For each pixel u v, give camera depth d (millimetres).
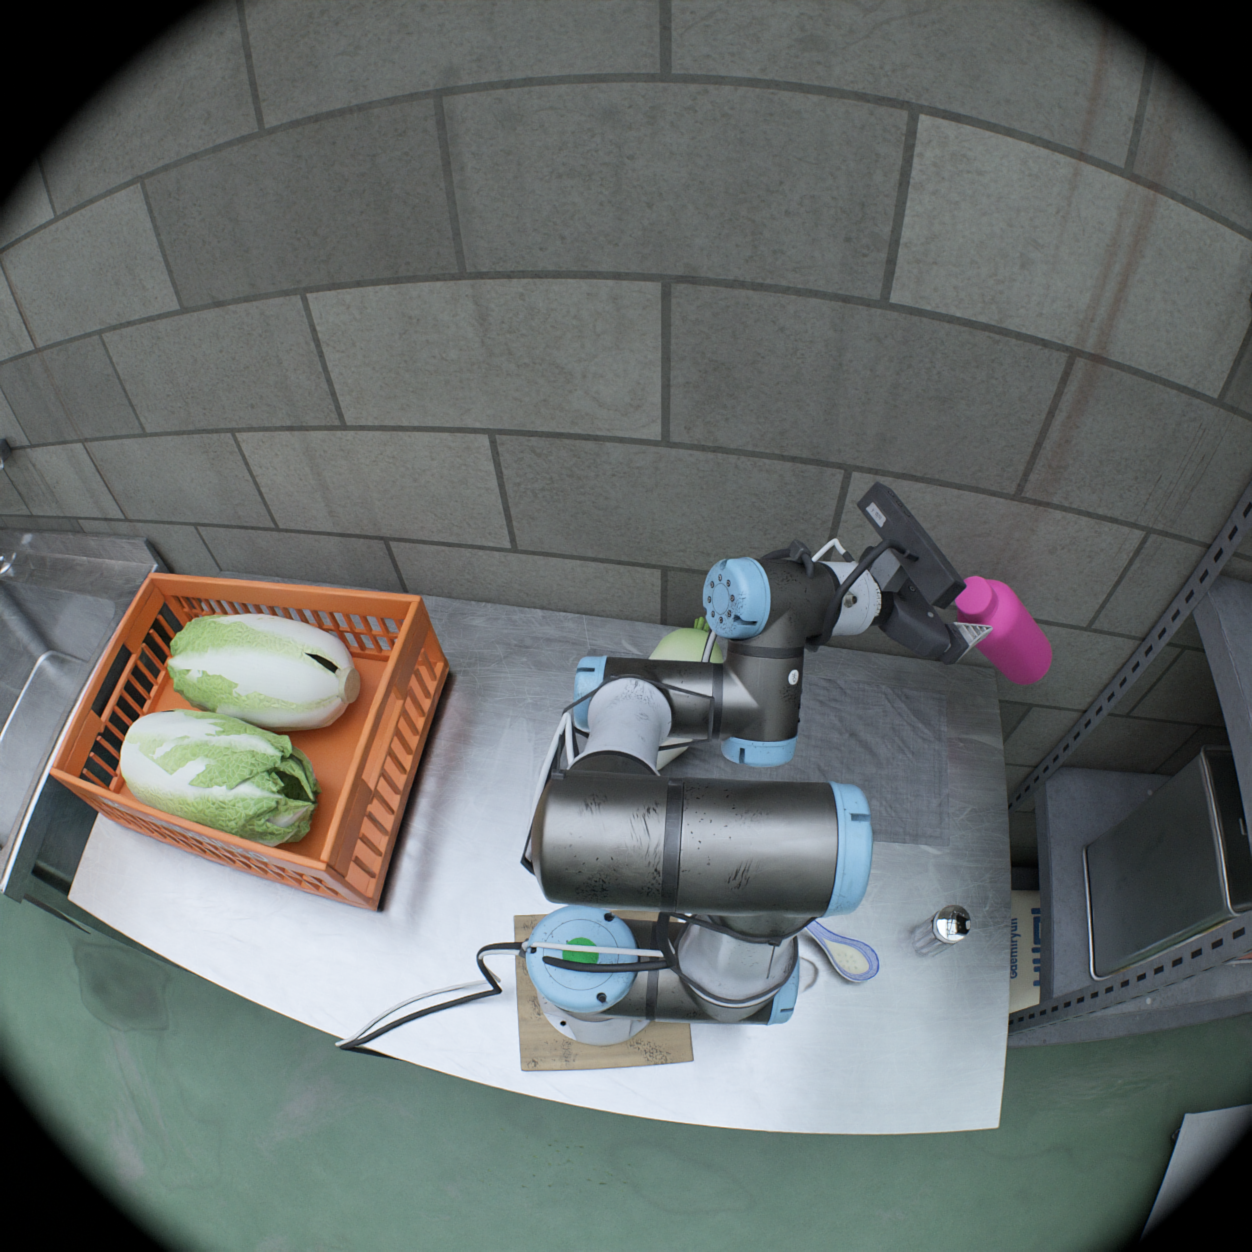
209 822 670
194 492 925
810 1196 1151
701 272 570
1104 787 1068
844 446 699
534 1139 1255
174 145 459
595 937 514
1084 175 394
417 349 681
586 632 971
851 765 842
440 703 904
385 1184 1153
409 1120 1264
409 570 997
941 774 829
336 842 630
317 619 870
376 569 1009
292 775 782
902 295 546
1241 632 615
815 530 803
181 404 775
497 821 806
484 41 400
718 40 385
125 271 592
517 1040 650
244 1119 1203
